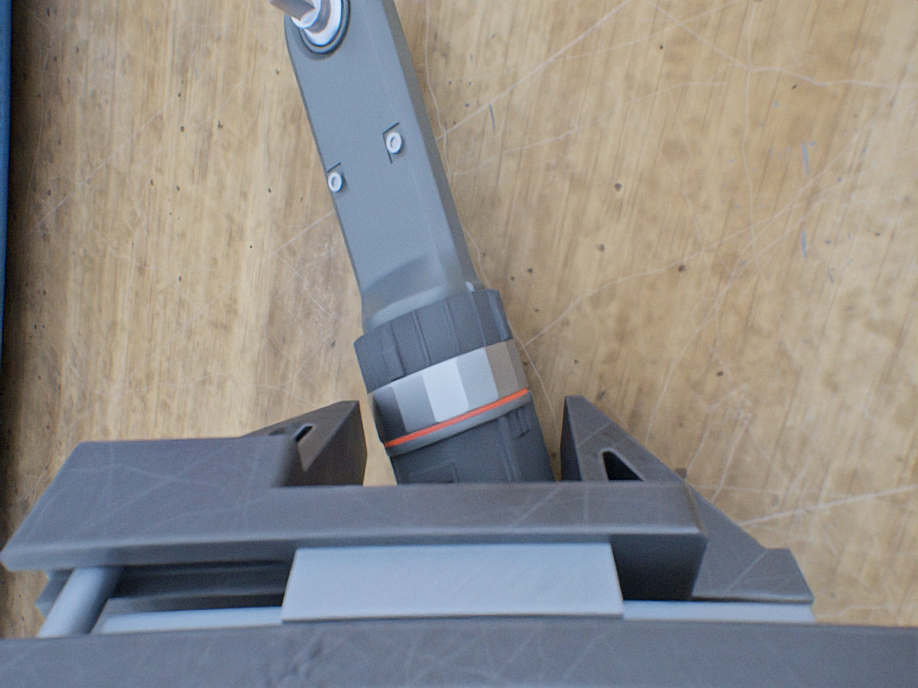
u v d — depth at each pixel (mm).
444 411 116
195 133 192
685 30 124
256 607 80
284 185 177
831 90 113
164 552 73
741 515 126
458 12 146
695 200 125
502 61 142
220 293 194
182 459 82
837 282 115
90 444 85
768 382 122
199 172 193
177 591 79
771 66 117
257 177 182
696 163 124
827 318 116
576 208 137
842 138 113
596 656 61
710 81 122
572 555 72
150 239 207
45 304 239
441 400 116
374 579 70
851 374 115
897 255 111
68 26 216
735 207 122
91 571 75
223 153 188
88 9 210
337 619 67
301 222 176
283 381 185
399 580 70
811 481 120
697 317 127
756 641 62
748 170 120
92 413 231
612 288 134
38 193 234
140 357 215
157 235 205
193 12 188
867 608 118
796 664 60
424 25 151
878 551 116
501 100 143
